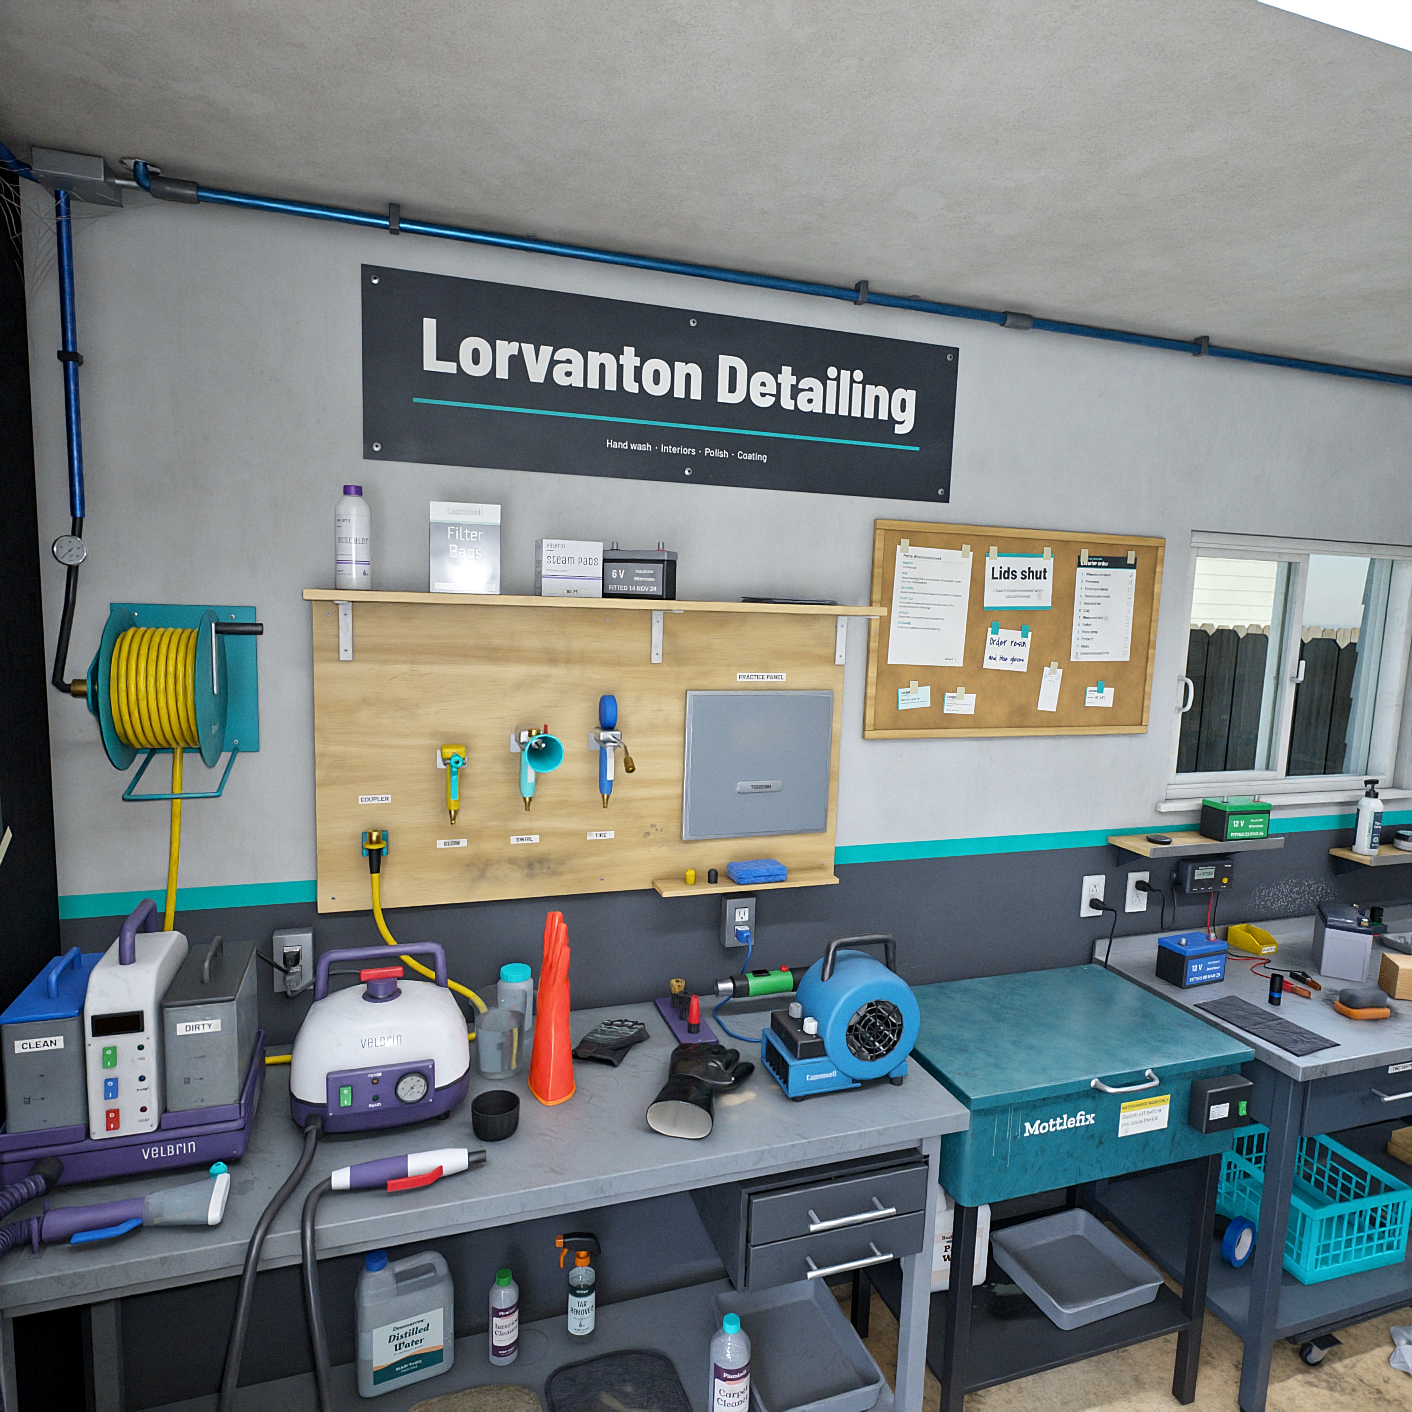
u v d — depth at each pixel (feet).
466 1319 6.719
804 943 7.241
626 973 6.781
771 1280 5.273
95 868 5.565
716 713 6.628
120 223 5.193
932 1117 5.419
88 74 4.066
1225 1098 6.314
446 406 5.867
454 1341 6.464
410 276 5.703
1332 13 3.193
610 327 6.137
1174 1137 6.409
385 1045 4.991
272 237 5.444
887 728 7.192
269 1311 6.246
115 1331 5.684
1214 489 7.997
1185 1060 6.315
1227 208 5.019
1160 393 7.680
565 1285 6.944
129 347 5.282
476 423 5.939
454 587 5.631
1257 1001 7.345
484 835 6.249
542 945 6.544
